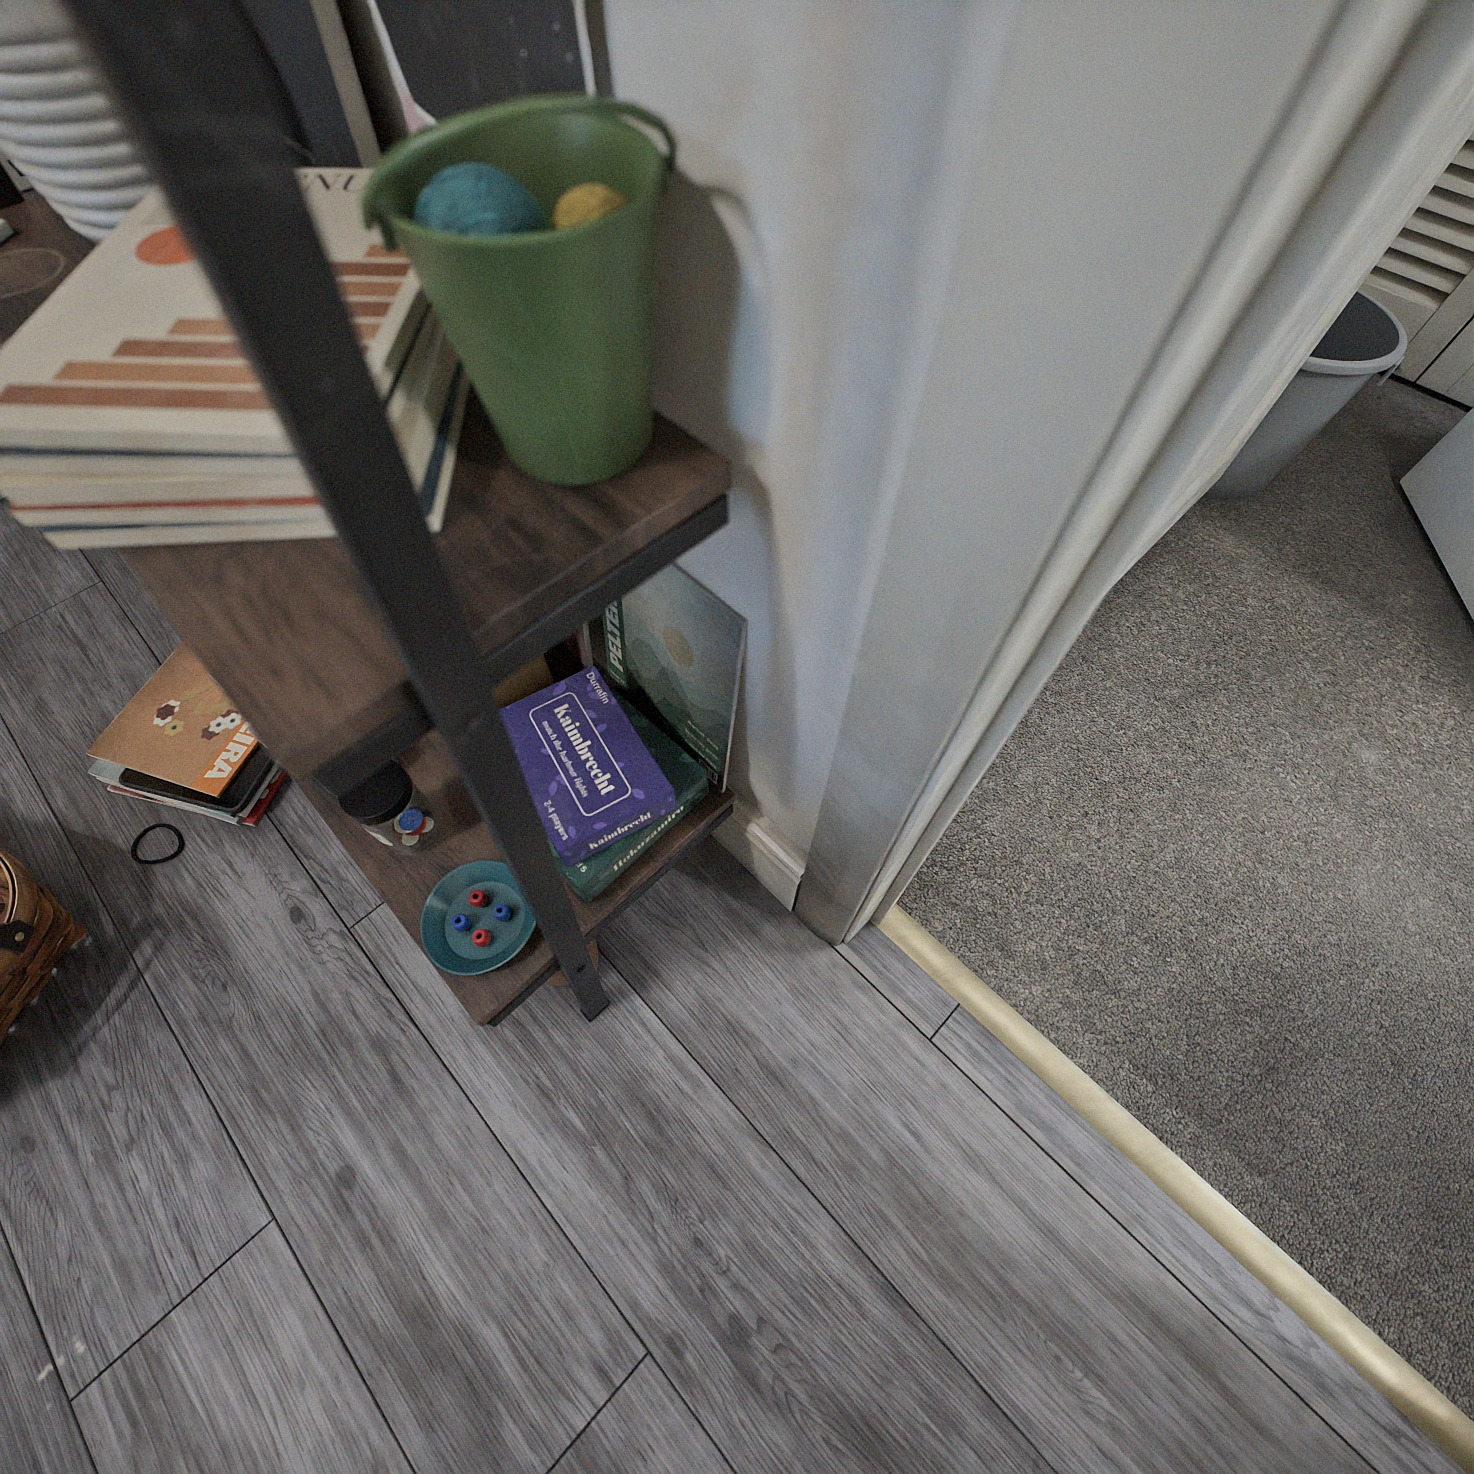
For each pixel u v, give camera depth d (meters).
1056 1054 0.740
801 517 0.364
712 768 0.655
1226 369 0.226
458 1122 0.713
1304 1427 0.598
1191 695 0.964
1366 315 1.005
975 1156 0.697
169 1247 0.662
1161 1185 0.684
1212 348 0.217
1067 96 0.163
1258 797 0.888
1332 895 0.826
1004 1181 0.687
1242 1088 0.726
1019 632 0.303
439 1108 0.719
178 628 0.290
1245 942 0.800
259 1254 0.659
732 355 0.326
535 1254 0.659
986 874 0.840
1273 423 1.017
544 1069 0.737
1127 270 0.179
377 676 0.278
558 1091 0.727
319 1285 0.648
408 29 0.343
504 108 0.200
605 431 0.307
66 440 0.281
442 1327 0.633
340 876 0.840
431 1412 0.605
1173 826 0.869
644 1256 0.658
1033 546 0.257
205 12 0.122
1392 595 1.051
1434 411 1.262
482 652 0.300
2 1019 0.725
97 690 0.972
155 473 0.290
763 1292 0.645
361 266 0.333
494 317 0.252
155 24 0.119
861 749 0.440
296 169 0.144
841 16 0.203
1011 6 0.173
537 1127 0.711
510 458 0.341
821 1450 0.592
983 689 0.344
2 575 1.077
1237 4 0.137
